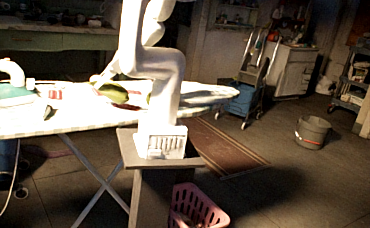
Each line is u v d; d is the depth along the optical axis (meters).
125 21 0.727
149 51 0.785
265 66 3.489
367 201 2.458
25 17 2.418
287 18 4.380
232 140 3.089
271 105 4.300
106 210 1.923
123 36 0.743
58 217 1.810
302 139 3.162
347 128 3.917
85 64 3.174
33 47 2.271
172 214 1.651
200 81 4.105
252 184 2.432
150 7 0.866
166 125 0.871
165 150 0.857
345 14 5.224
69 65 3.090
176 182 1.911
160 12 0.868
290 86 4.410
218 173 2.495
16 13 2.541
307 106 4.508
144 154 0.863
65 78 2.853
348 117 4.329
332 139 3.514
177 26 6.185
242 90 3.320
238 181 2.441
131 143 0.919
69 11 2.882
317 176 2.700
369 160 3.155
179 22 4.252
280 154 2.977
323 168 2.850
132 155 0.858
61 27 2.292
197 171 2.484
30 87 1.021
